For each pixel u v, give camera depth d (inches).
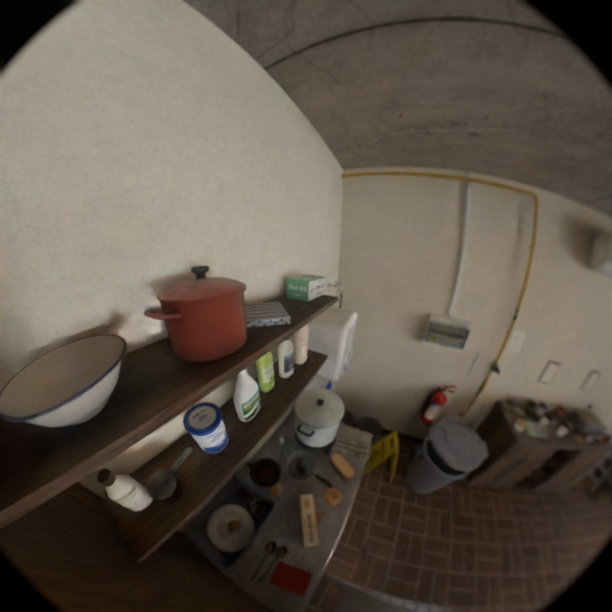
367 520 32.58
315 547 14.12
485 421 40.00
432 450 46.54
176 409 7.25
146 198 9.44
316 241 39.18
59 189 3.71
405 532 25.89
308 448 32.84
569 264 16.80
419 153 28.88
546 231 19.68
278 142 20.09
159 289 12.64
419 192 38.07
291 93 17.01
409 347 53.23
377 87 13.64
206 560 9.59
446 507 29.12
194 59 5.49
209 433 13.35
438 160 28.90
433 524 25.34
